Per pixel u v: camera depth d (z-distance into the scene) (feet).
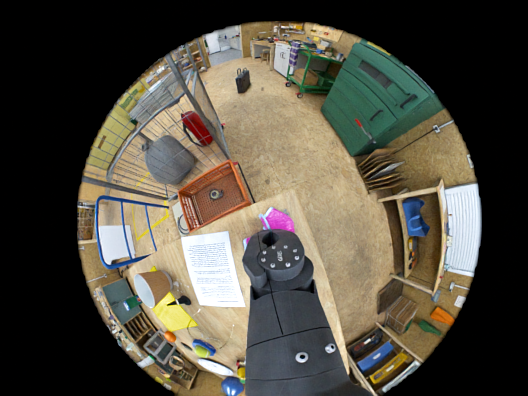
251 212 0.928
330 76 2.815
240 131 3.762
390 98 1.011
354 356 2.987
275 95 3.875
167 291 0.734
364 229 4.065
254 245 0.450
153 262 0.841
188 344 0.832
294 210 0.951
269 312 0.222
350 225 4.016
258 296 0.337
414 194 2.233
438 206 1.811
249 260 0.360
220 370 0.831
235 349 0.892
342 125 3.377
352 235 4.020
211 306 0.890
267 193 3.819
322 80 2.844
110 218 2.923
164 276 0.777
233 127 3.742
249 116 3.788
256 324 0.206
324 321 0.207
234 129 3.745
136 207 3.337
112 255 1.612
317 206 3.929
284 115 3.889
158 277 0.688
